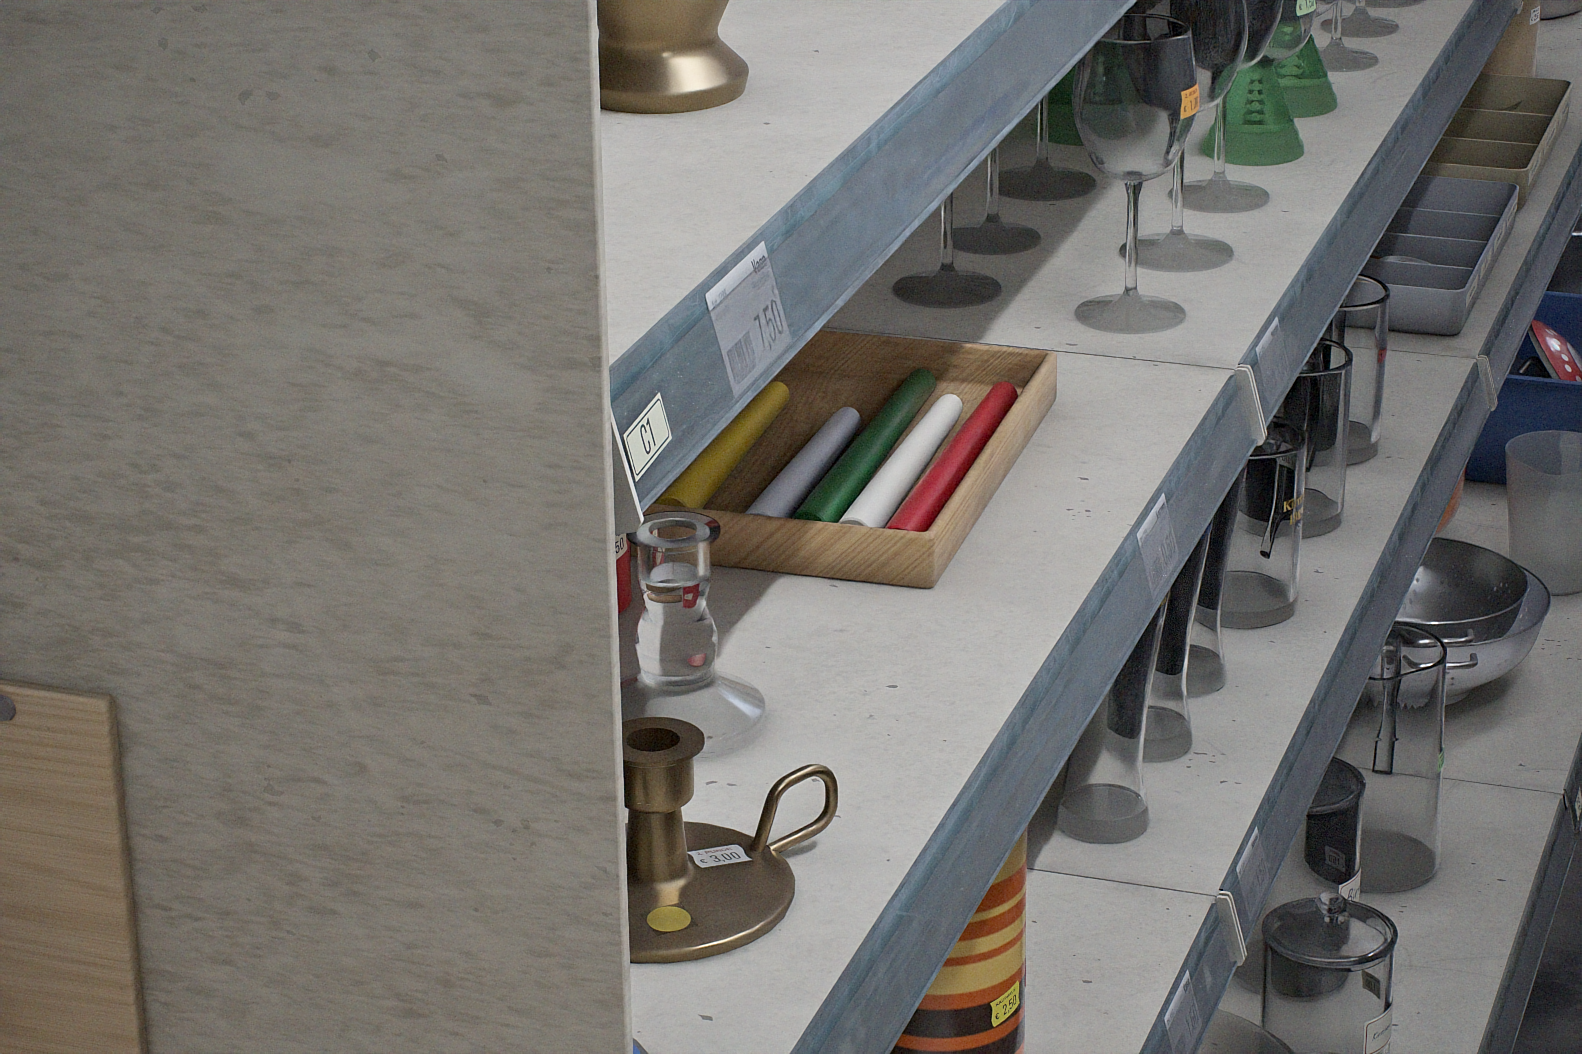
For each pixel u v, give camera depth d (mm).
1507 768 3351
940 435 2033
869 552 1885
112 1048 1300
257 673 1226
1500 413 3928
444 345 1156
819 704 1763
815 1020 1493
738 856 1602
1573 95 3898
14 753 1265
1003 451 2007
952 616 1854
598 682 1184
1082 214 2440
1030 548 1932
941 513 1899
